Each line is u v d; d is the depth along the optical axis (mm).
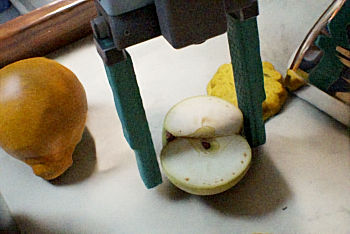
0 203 355
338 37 410
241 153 389
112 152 440
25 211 416
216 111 411
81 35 508
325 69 422
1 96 393
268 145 433
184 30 316
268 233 370
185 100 418
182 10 310
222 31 325
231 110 410
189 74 477
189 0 309
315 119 443
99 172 430
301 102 453
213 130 402
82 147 444
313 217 397
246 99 394
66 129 405
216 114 409
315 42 422
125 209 411
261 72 387
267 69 458
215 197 412
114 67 348
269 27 501
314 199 405
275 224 396
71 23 494
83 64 492
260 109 402
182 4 309
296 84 443
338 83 418
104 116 459
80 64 492
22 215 414
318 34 419
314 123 441
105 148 442
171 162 390
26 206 418
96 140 447
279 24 502
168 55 491
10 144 401
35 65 402
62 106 400
